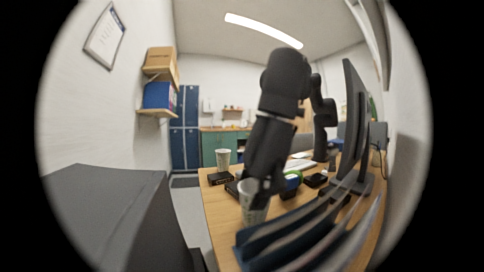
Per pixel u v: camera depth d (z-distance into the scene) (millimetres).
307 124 2780
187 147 2071
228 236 176
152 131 1170
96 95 282
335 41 1414
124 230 56
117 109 486
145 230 82
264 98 181
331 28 1129
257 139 190
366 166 223
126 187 138
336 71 1887
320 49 1873
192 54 2443
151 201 131
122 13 239
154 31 770
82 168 123
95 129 293
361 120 196
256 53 2548
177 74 1332
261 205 164
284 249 90
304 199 276
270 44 2118
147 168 930
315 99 522
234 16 1335
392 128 245
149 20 580
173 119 1969
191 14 1229
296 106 170
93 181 106
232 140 2271
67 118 118
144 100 866
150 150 1073
